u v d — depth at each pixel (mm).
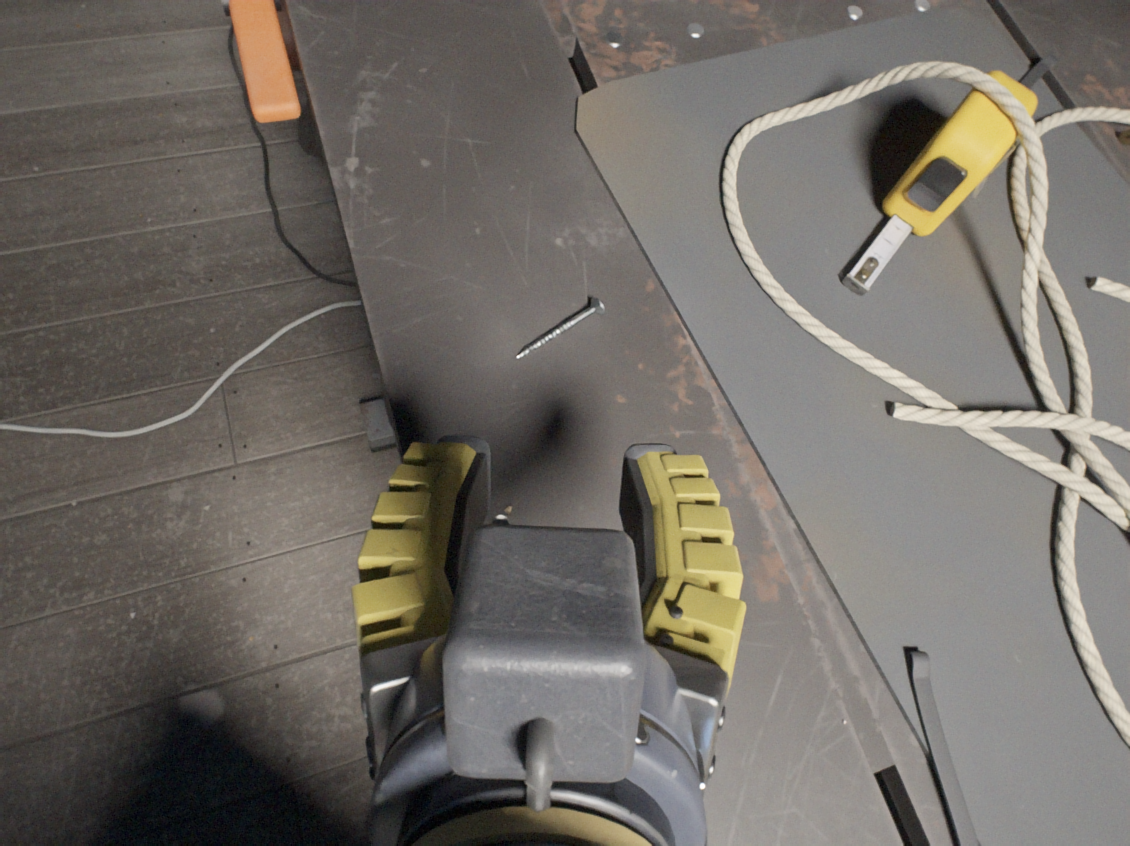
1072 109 399
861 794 245
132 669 923
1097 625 277
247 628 961
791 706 253
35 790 859
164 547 985
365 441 1083
